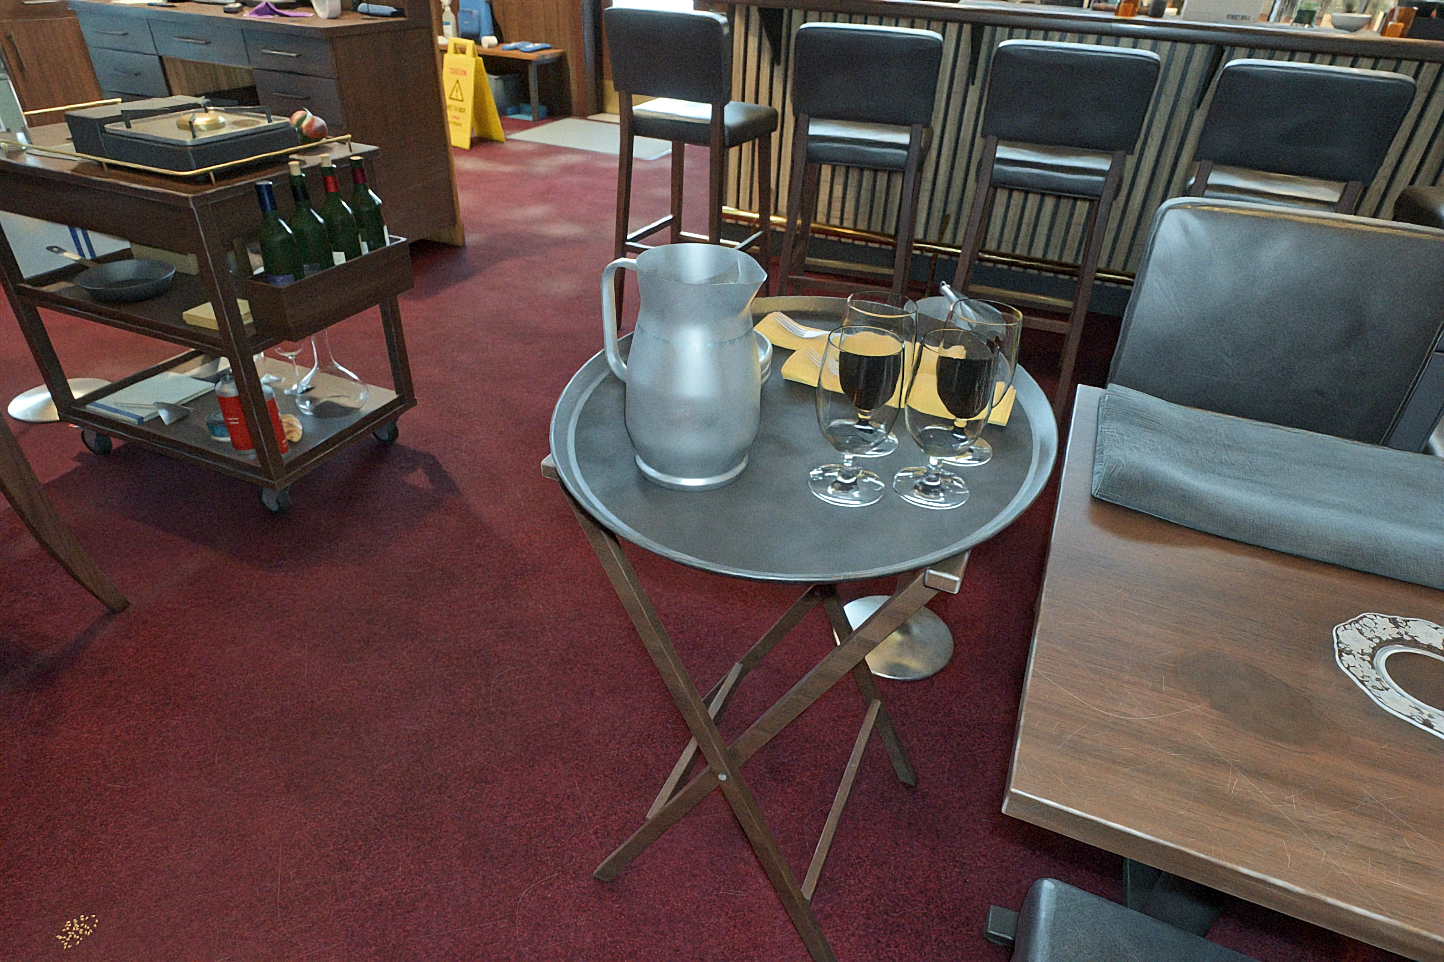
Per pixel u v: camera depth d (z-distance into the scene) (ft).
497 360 9.557
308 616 6.000
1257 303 4.592
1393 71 9.238
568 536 6.906
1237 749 2.223
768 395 3.392
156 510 6.952
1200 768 2.166
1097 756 2.183
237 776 4.881
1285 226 4.449
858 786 5.012
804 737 5.298
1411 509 3.171
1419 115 9.335
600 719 5.346
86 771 4.865
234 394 6.568
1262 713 2.329
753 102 11.985
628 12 8.385
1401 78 6.365
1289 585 2.809
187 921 4.179
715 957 4.147
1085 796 2.079
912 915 4.368
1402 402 4.563
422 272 11.758
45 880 4.320
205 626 5.873
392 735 5.171
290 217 6.097
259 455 6.436
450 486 7.429
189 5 10.907
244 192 5.633
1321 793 2.118
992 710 5.552
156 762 4.936
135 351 9.344
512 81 20.915
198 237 5.506
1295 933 4.379
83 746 5.006
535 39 20.858
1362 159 6.785
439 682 5.542
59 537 5.417
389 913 4.257
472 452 7.911
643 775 5.010
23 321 6.780
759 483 2.854
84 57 14.070
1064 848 4.730
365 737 5.150
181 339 6.126
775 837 4.708
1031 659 2.473
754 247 10.704
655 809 4.147
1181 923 3.624
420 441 8.034
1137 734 2.250
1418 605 2.752
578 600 6.266
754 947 4.196
